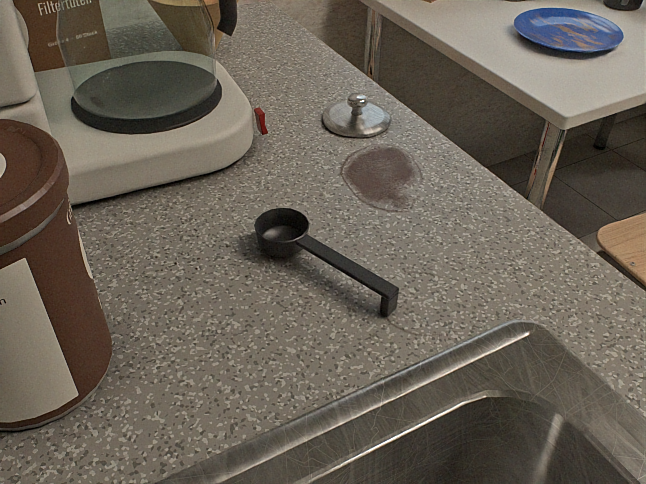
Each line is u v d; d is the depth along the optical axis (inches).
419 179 22.38
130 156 20.45
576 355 16.43
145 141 21.03
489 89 77.85
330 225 20.40
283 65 28.87
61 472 13.91
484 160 85.62
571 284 18.56
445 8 51.99
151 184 21.30
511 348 16.60
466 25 49.45
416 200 21.47
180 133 21.43
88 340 14.59
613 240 47.98
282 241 19.66
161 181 21.38
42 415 14.46
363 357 16.42
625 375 16.13
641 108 97.06
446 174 22.64
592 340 16.98
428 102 74.04
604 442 14.58
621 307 17.90
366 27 59.54
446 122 77.55
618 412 15.13
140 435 14.62
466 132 80.45
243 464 13.98
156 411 15.11
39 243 12.22
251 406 15.26
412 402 15.30
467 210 21.10
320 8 59.81
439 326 17.26
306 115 25.57
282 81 27.71
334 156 23.38
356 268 17.71
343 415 14.95
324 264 19.03
